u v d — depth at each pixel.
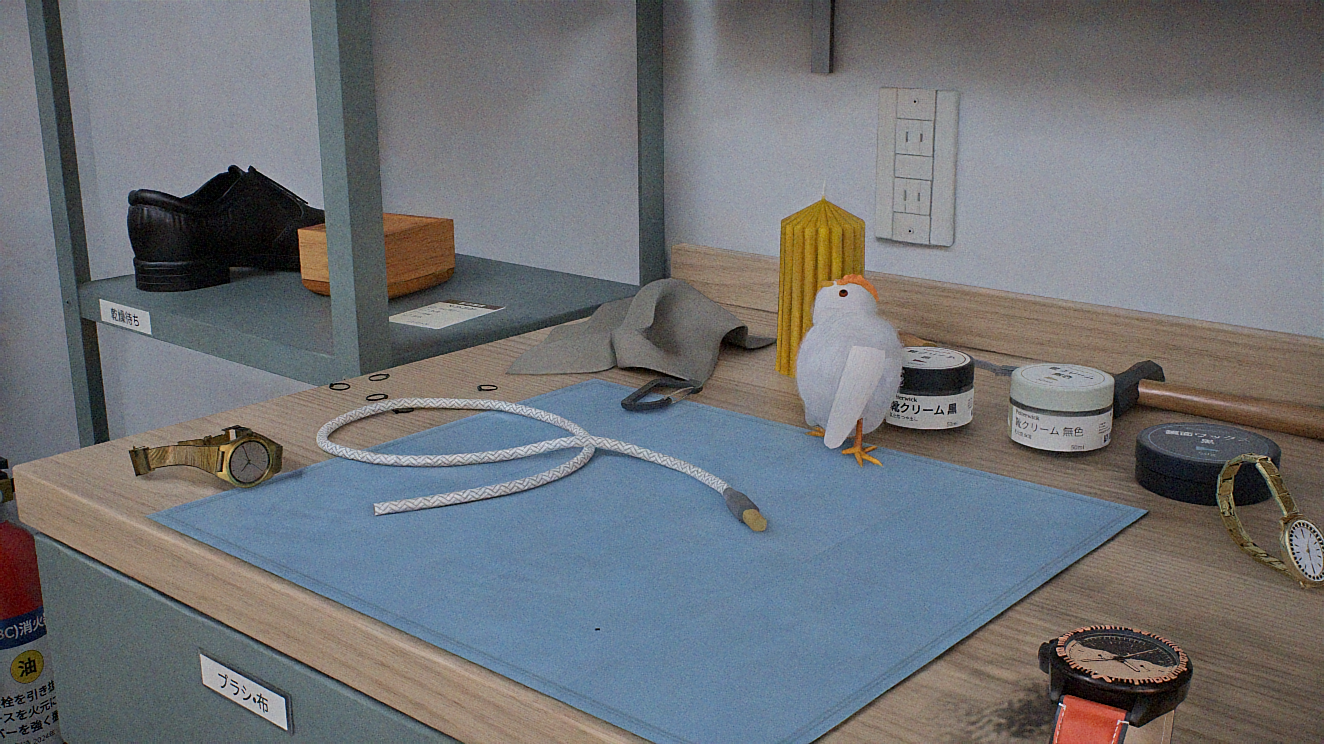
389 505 0.778
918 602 0.668
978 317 1.115
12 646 1.856
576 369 1.062
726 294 1.277
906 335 1.077
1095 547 0.730
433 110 1.534
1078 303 1.068
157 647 0.797
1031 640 0.634
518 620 0.652
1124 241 1.059
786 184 1.249
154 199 1.321
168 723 0.808
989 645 0.630
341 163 1.049
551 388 1.025
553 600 0.672
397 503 0.780
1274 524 0.765
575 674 0.601
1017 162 1.102
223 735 0.768
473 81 1.483
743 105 1.262
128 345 2.079
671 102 1.315
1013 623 0.651
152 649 0.802
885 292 1.166
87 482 0.840
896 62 1.153
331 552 0.730
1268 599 0.674
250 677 0.733
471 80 1.485
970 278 1.150
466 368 1.078
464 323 1.217
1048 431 0.867
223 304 1.293
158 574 0.774
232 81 1.768
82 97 2.001
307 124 1.685
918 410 0.909
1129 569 0.709
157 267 1.336
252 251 1.401
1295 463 0.859
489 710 0.604
